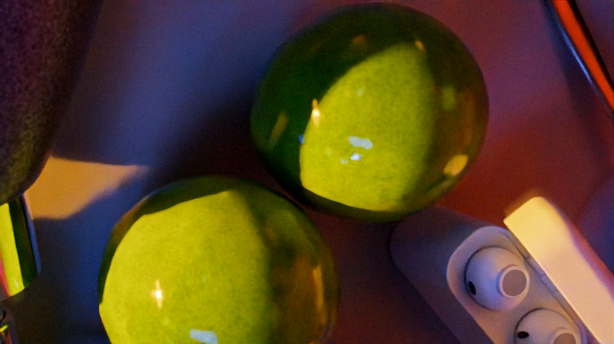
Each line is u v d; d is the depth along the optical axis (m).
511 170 0.342
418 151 0.266
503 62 0.336
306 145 0.271
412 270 0.318
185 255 0.260
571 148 0.347
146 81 0.303
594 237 0.354
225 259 0.258
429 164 0.269
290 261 0.263
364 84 0.263
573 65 0.344
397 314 0.336
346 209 0.280
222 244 0.260
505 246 0.301
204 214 0.265
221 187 0.273
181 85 0.307
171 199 0.272
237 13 0.309
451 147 0.269
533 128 0.342
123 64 0.301
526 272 0.293
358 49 0.267
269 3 0.311
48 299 0.303
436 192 0.278
